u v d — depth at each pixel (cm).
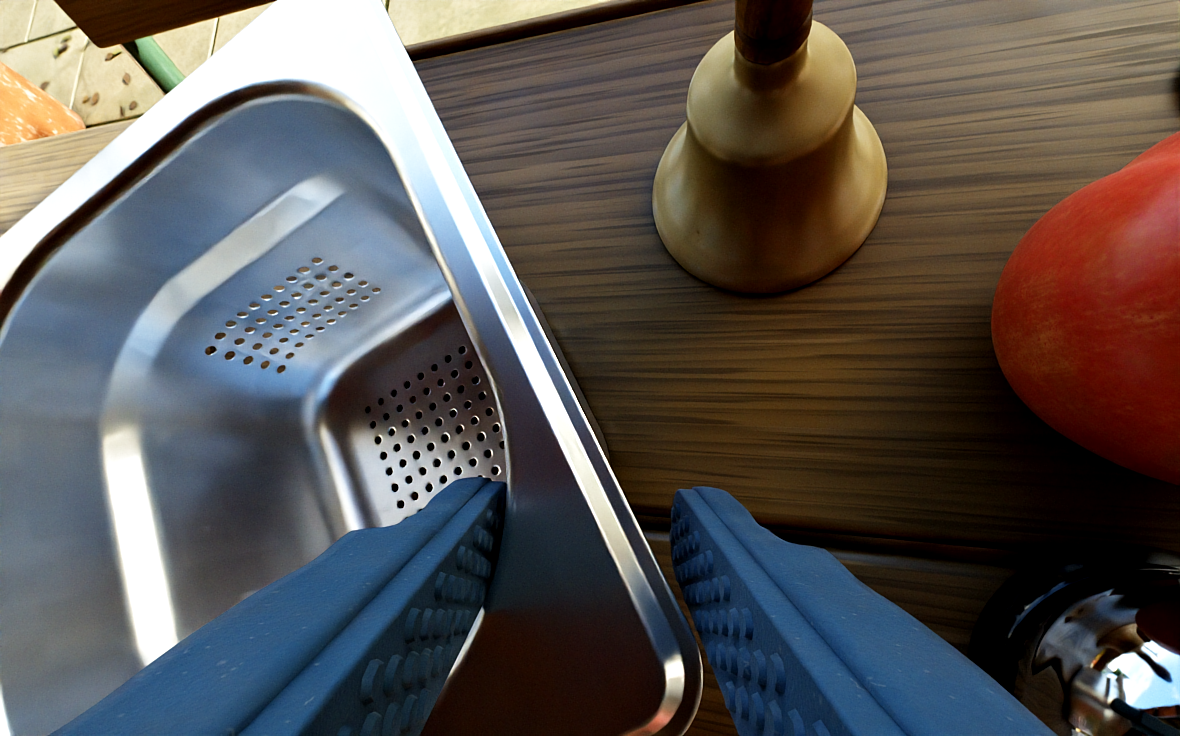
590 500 7.4
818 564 5.8
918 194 16.5
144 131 12.0
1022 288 11.5
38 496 13.0
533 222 20.6
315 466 20.5
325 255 16.4
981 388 15.1
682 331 18.1
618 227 19.5
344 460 21.1
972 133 16.3
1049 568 13.5
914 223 16.4
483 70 22.7
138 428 15.6
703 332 17.8
